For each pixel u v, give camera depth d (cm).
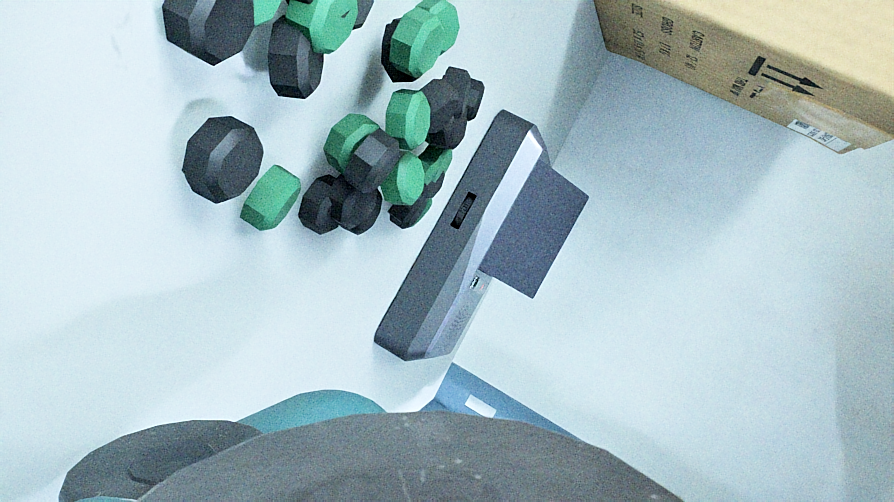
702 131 46.3
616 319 48.7
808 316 45.0
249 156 11.4
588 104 48.5
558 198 28.7
